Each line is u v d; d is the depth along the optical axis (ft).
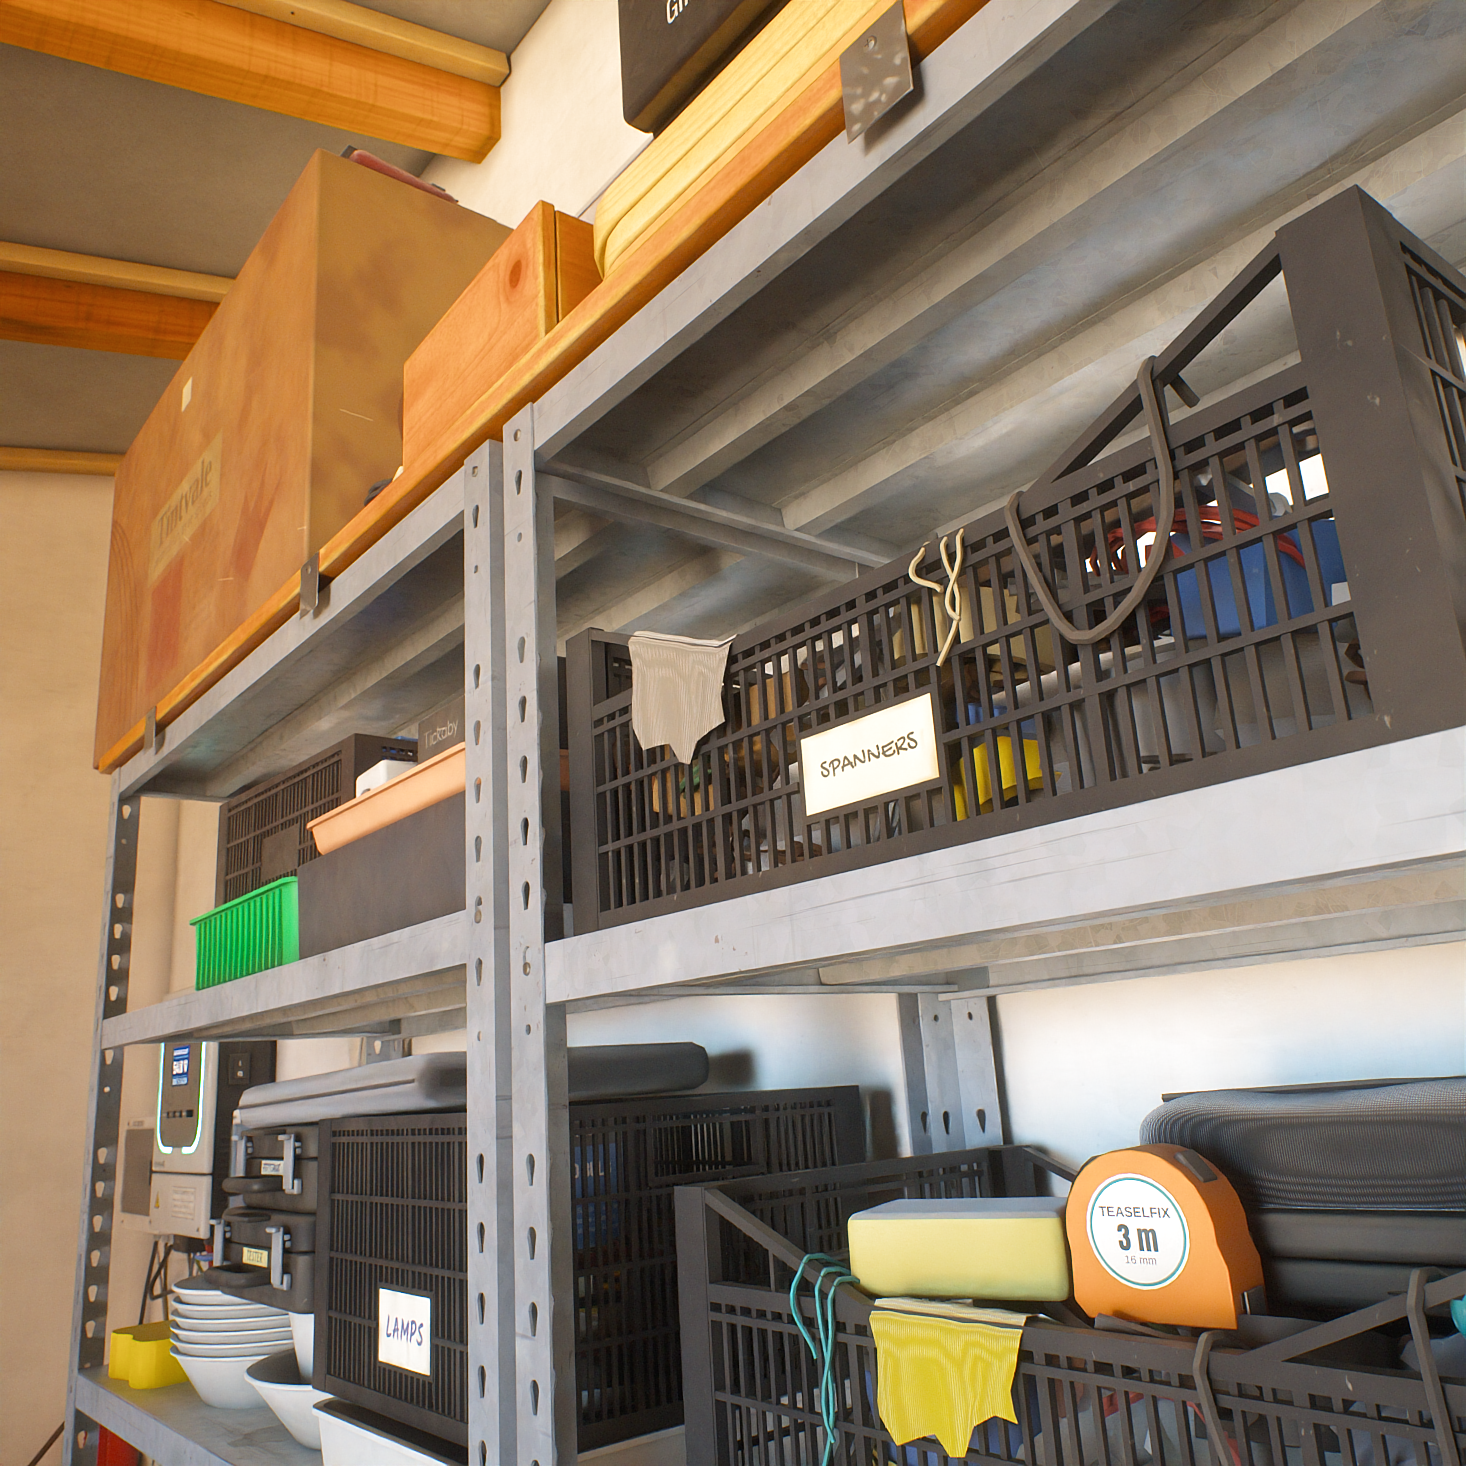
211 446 4.535
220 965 4.003
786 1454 2.770
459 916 2.605
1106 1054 2.847
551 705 2.597
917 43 1.783
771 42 2.128
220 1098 6.719
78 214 6.559
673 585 3.522
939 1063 3.054
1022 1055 3.029
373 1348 2.938
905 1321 1.868
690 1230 2.299
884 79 1.782
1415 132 1.991
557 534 3.217
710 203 2.107
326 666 4.108
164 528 4.949
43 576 8.966
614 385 2.371
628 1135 2.706
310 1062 6.589
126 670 5.173
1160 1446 1.546
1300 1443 1.409
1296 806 1.228
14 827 8.454
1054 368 2.537
